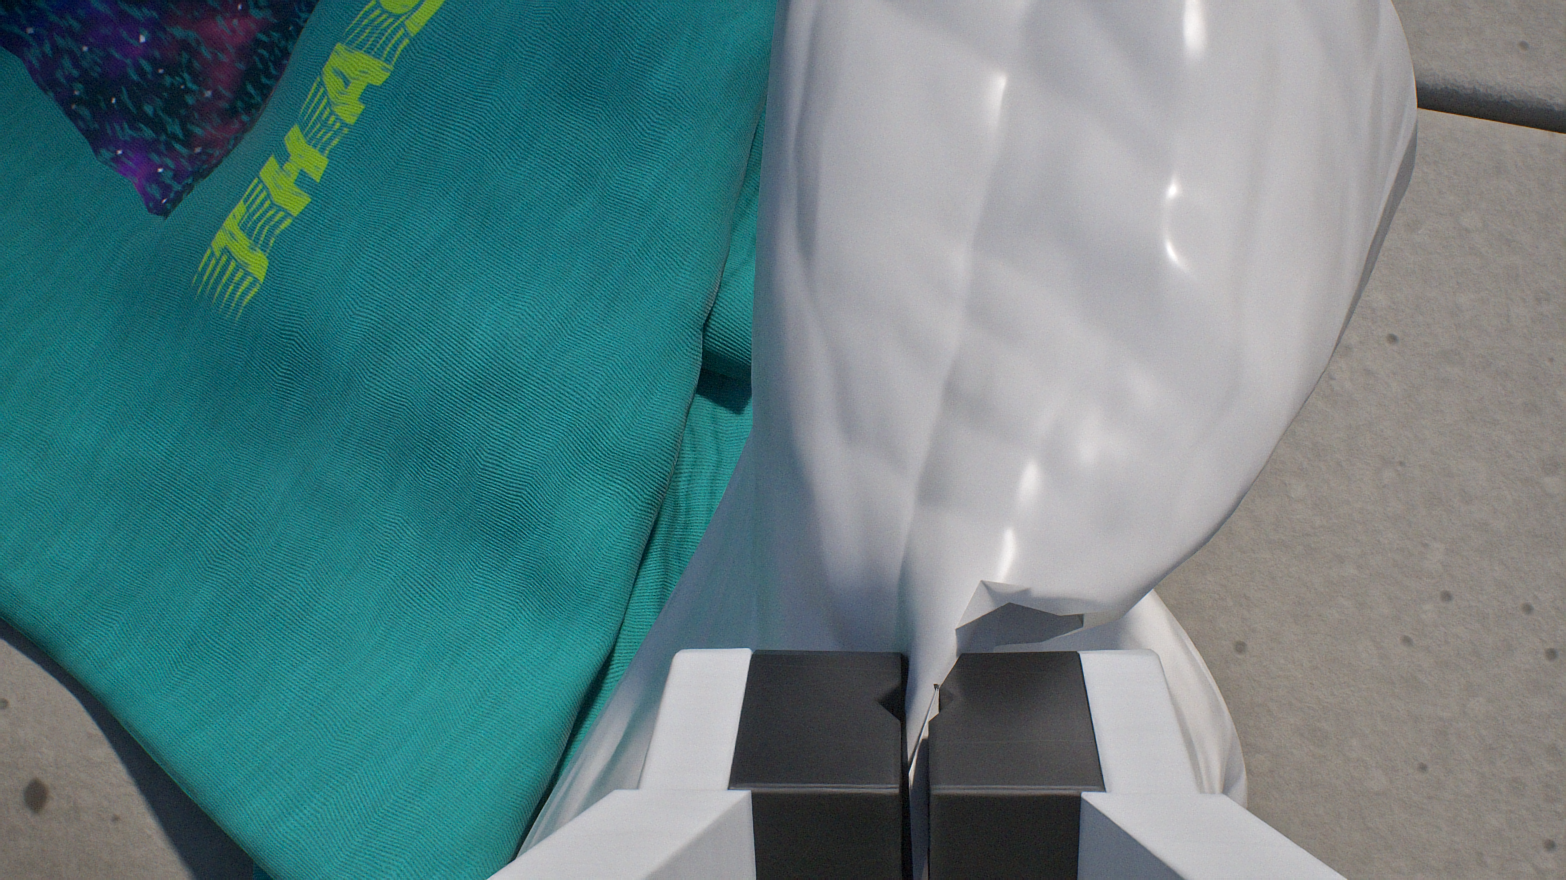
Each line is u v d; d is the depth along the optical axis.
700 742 0.086
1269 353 0.102
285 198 0.260
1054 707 0.088
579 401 0.243
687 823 0.079
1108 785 0.081
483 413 0.246
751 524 0.137
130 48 0.287
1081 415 0.094
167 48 0.287
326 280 0.255
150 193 0.284
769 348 0.118
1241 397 0.100
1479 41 0.279
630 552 0.245
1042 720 0.087
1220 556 0.257
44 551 0.265
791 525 0.112
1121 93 0.100
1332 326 0.114
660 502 0.249
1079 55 0.101
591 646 0.242
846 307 0.107
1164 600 0.256
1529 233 0.269
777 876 0.084
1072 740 0.085
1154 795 0.080
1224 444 0.099
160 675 0.255
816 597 0.108
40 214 0.282
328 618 0.251
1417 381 0.263
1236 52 0.103
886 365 0.103
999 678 0.091
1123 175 0.099
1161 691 0.089
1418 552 0.255
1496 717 0.247
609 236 0.246
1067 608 0.094
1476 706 0.248
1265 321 0.101
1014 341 0.097
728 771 0.083
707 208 0.248
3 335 0.275
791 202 0.117
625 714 0.162
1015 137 0.101
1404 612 0.253
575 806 0.157
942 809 0.082
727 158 0.250
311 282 0.256
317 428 0.257
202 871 0.255
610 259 0.245
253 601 0.255
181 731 0.247
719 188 0.249
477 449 0.247
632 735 0.152
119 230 0.282
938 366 0.099
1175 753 0.083
